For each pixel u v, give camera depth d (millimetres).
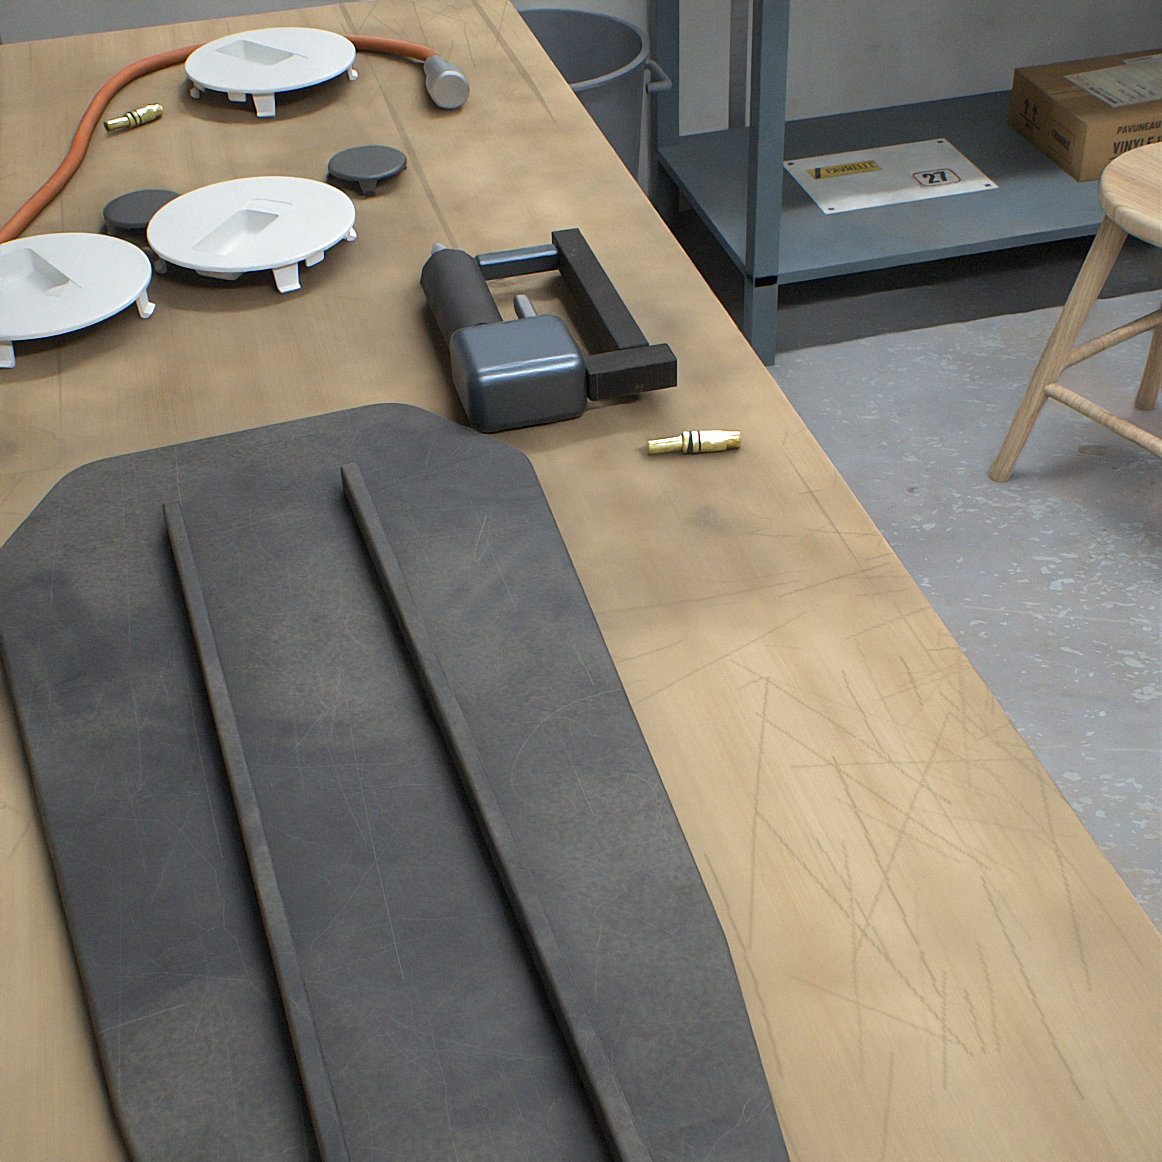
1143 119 2678
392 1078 508
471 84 1177
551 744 622
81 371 877
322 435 797
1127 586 2139
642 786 603
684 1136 489
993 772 620
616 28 2655
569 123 1116
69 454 814
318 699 647
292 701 647
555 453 800
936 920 565
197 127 1132
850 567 721
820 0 2877
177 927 558
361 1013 528
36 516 752
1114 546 2207
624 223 994
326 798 604
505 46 1234
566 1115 496
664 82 2600
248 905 565
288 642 675
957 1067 518
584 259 902
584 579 721
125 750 628
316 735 631
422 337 893
